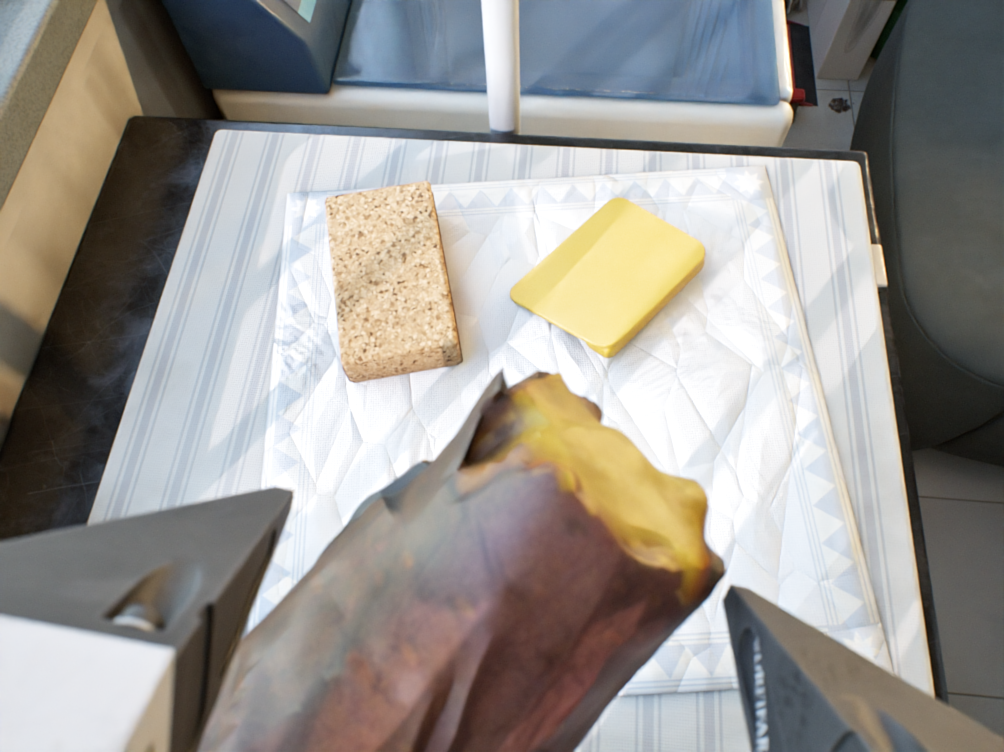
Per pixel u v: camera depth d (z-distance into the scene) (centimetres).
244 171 48.8
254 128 52.0
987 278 94.3
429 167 48.5
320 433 40.7
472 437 15.5
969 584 119.4
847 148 157.5
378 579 14.9
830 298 43.6
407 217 43.1
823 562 37.1
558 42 107.0
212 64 57.6
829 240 45.3
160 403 41.9
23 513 40.7
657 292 41.6
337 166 48.8
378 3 70.8
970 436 106.4
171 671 8.9
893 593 36.5
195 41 55.8
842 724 11.3
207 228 47.0
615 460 15.5
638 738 34.1
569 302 42.4
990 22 112.2
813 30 169.5
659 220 44.7
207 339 43.6
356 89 59.9
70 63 46.3
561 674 13.8
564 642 13.6
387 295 40.9
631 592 13.8
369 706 13.5
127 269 47.3
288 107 61.0
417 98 59.5
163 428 41.3
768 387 41.2
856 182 47.1
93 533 11.4
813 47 168.7
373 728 13.4
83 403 43.4
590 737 34.2
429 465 16.6
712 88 79.5
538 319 43.4
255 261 45.8
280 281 45.0
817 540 37.6
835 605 36.2
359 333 40.0
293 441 40.6
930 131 105.2
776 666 13.5
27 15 42.5
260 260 45.8
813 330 42.7
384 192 43.9
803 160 48.0
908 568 37.0
